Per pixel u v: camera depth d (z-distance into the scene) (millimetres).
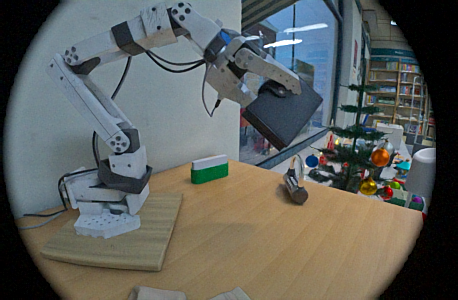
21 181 276
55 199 326
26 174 282
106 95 249
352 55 2432
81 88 203
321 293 174
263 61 201
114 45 193
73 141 336
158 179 447
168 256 229
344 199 349
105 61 235
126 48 204
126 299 170
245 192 385
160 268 207
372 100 4959
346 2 2208
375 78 4768
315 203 341
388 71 4655
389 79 4574
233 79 225
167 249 241
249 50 200
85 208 262
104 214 267
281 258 224
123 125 260
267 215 311
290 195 351
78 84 202
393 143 1739
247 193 381
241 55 203
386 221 274
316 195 368
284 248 240
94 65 227
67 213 306
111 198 254
